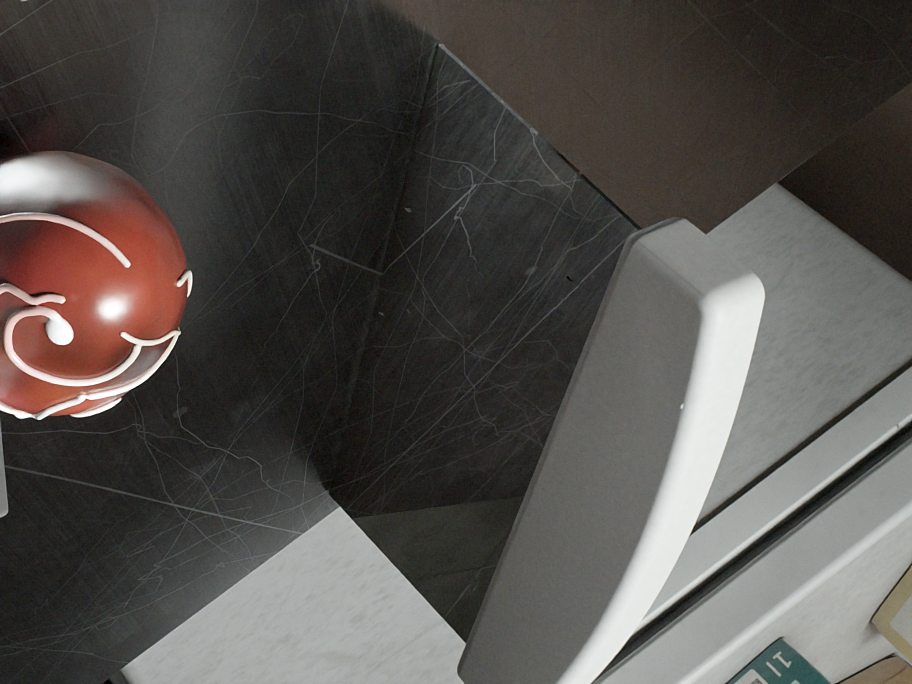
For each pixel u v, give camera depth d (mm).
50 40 246
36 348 227
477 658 356
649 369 269
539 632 329
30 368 231
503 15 309
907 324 896
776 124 409
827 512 849
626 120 364
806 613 869
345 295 347
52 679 395
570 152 360
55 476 332
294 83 287
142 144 275
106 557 368
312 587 920
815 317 916
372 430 377
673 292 257
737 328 256
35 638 376
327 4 277
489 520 344
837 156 1033
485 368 325
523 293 305
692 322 256
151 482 356
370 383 370
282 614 917
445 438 349
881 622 969
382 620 895
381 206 331
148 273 225
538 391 311
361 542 927
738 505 865
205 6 260
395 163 323
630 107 361
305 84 289
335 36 284
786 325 919
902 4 402
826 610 893
